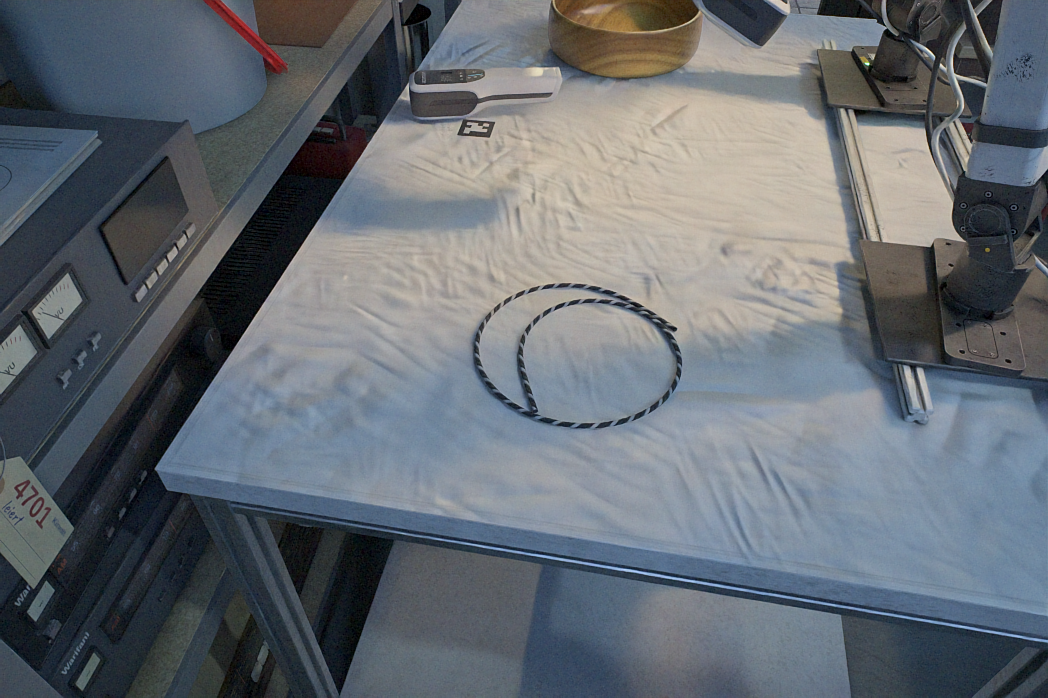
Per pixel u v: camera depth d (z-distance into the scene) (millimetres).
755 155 1049
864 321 805
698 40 1229
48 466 610
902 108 1089
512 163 1029
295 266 864
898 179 1007
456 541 675
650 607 1204
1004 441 690
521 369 743
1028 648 688
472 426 697
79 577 751
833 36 1344
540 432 693
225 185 889
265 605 862
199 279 804
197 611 912
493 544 673
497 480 654
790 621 1190
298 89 1067
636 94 1179
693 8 1264
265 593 819
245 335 782
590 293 835
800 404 720
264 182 928
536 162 1031
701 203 963
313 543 1381
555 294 833
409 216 937
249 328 789
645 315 803
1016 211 678
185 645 882
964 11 665
